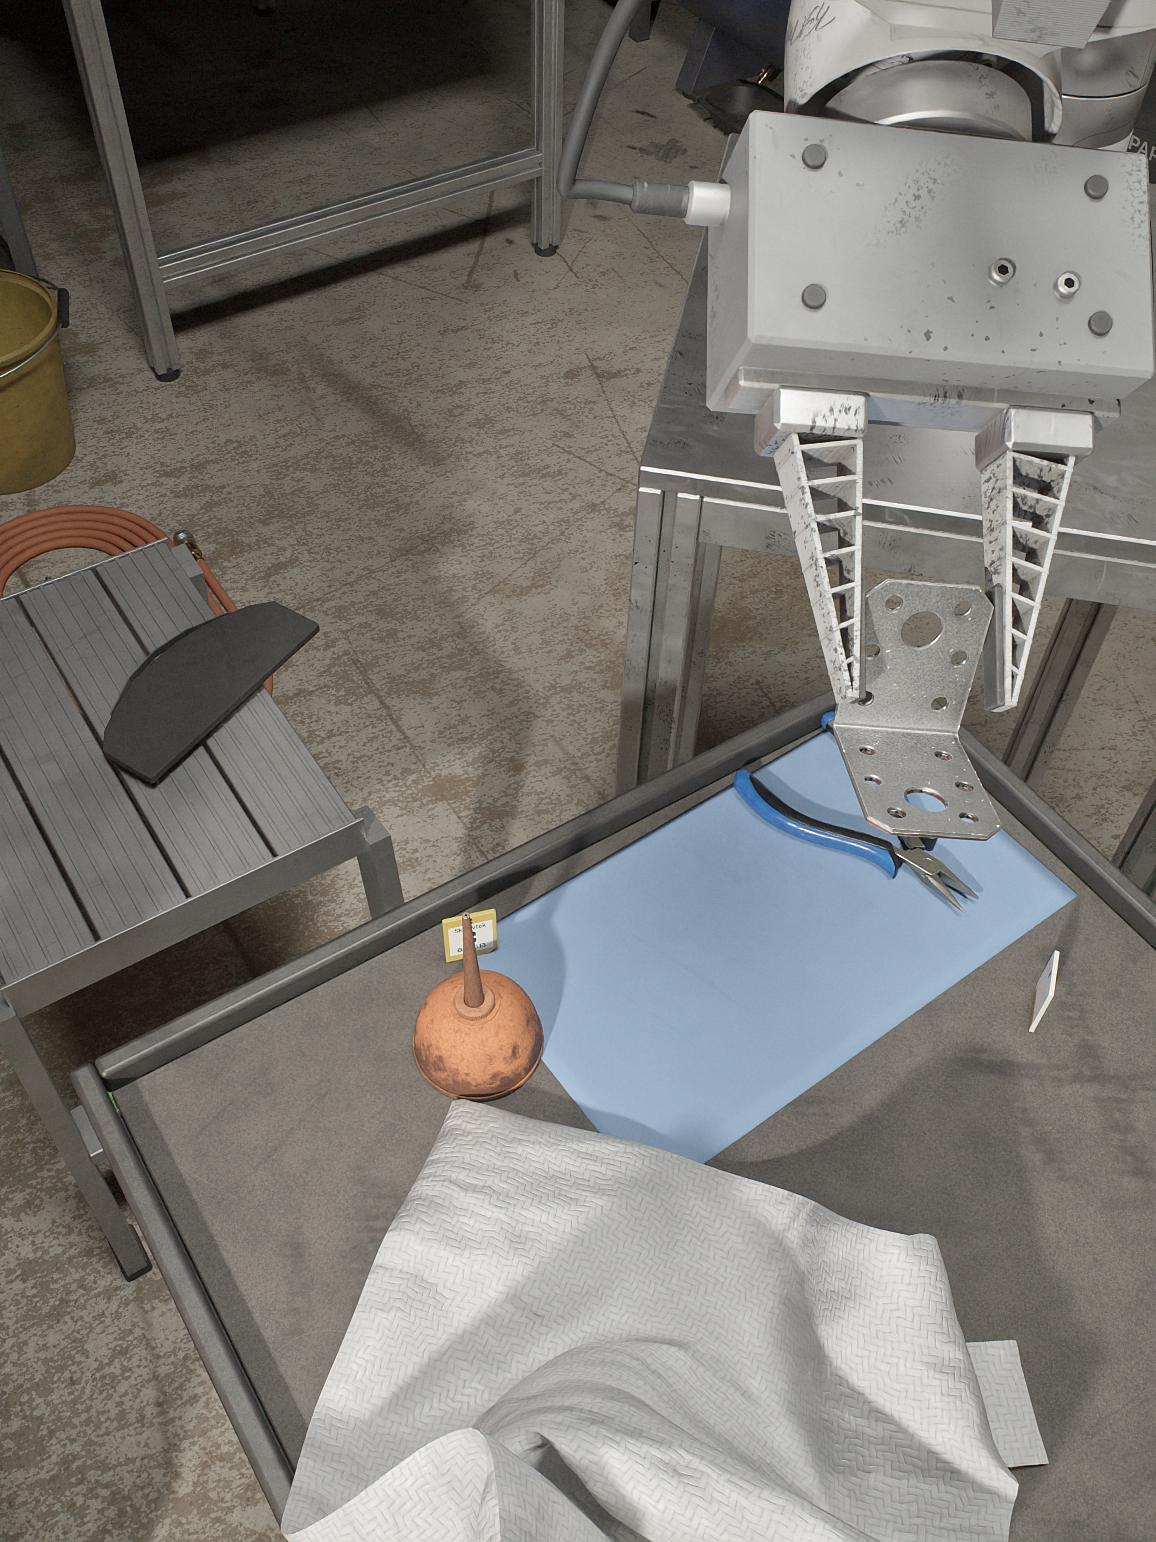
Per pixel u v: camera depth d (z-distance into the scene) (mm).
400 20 3589
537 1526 405
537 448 2488
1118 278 368
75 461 2431
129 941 1250
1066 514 836
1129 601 860
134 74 3360
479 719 2075
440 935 655
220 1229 563
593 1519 477
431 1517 429
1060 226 368
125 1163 567
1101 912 673
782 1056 618
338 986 636
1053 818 693
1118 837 1966
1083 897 678
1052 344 363
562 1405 454
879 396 371
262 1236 562
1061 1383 534
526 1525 400
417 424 2523
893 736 387
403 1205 548
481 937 636
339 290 2792
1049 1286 557
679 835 694
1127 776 2038
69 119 3210
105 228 2916
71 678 1431
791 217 357
